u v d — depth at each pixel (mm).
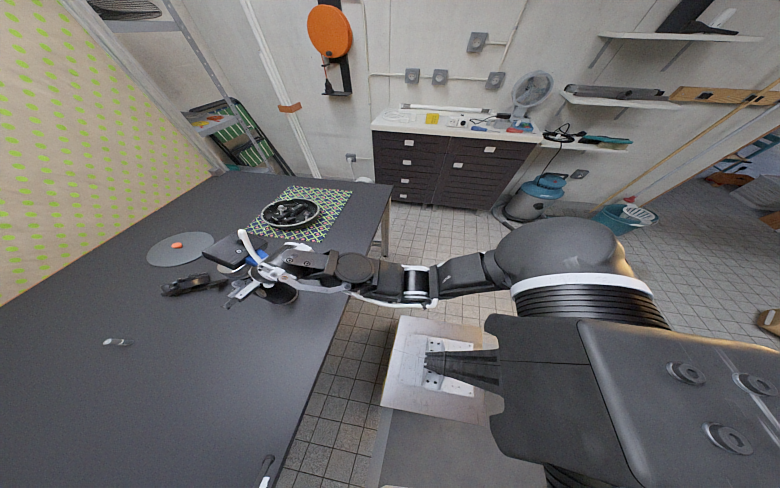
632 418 95
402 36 1172
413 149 1401
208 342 489
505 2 1005
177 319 525
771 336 1242
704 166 1522
